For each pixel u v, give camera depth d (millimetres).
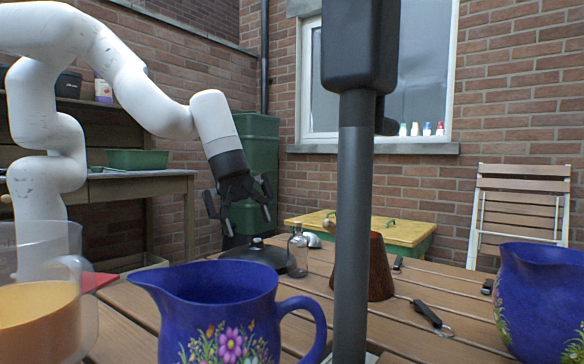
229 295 307
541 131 1678
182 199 2317
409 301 483
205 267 296
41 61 678
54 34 567
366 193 319
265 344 233
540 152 1686
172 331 225
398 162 2143
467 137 1885
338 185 329
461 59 1878
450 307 465
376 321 422
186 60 2267
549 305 304
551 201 1583
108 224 1910
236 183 633
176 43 2194
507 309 335
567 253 363
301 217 2114
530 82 1692
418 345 370
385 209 2219
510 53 1738
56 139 720
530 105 1698
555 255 371
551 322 303
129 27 1932
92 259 1849
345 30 295
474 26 1831
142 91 569
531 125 1701
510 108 1752
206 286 295
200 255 2486
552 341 305
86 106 1672
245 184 632
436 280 566
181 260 2347
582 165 1590
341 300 331
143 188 1551
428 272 612
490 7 1777
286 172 2730
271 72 2756
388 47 301
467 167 1899
